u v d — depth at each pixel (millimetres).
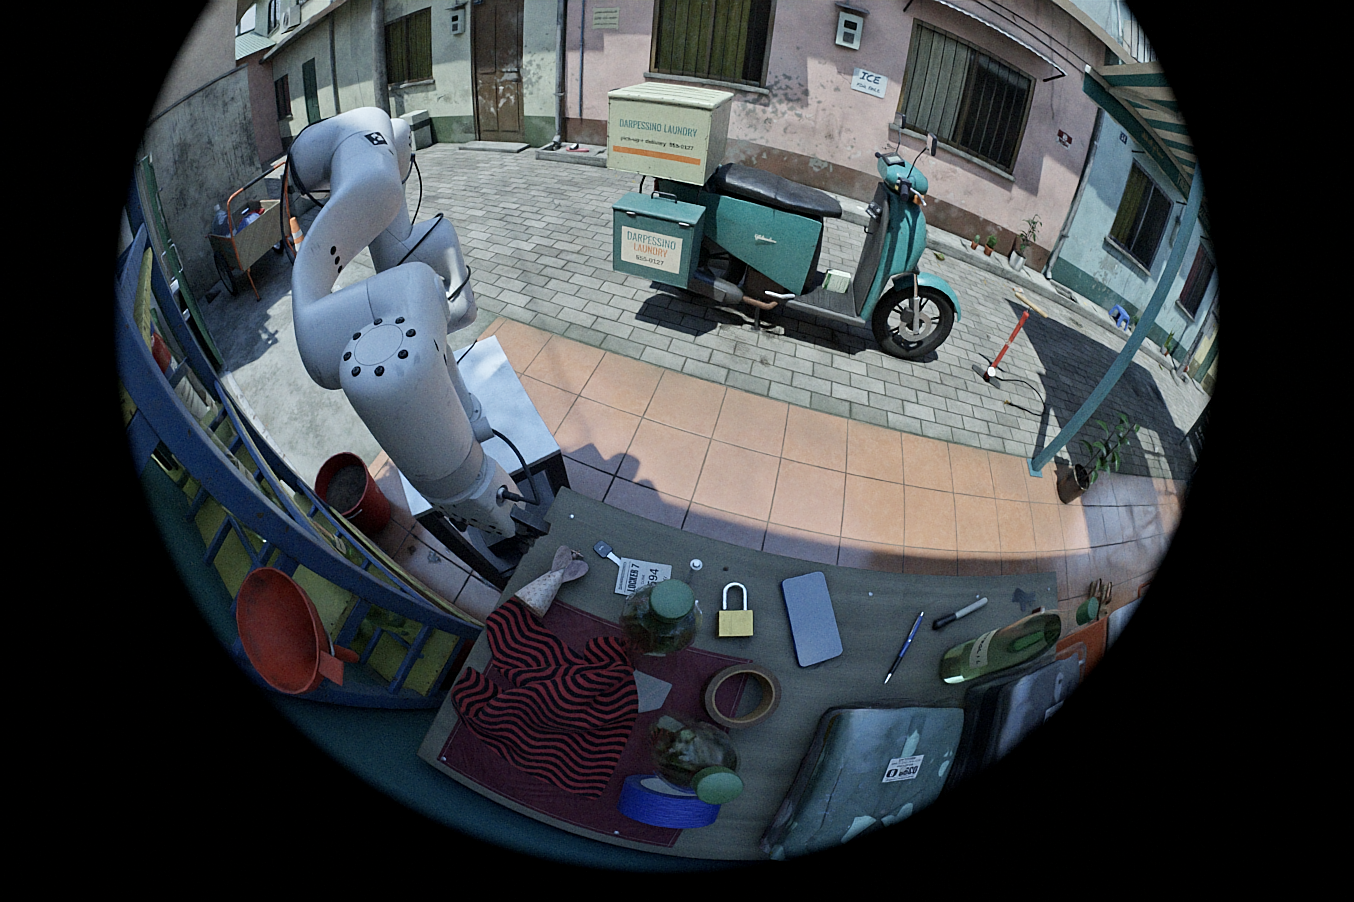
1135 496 963
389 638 463
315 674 103
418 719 320
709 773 122
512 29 3624
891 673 334
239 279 2092
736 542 1236
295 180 274
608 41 3466
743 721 289
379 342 201
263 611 128
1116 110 978
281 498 302
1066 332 2451
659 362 1900
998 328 2367
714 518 1309
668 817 141
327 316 214
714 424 1643
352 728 151
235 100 1583
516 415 790
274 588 153
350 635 256
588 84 3827
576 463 1444
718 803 98
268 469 341
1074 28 1406
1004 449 1506
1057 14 1452
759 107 3473
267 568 152
